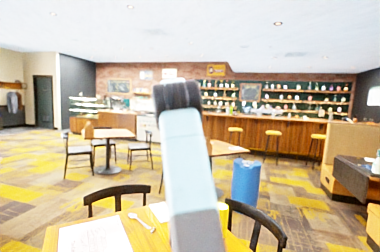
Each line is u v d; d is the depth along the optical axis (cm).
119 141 660.0
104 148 562.1
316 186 370.1
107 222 111.6
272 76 758.1
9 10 403.3
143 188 161.9
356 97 673.9
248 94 785.8
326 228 243.4
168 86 45.4
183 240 32.1
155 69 886.6
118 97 889.9
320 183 385.6
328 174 333.5
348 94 696.4
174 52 693.0
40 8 386.4
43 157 456.1
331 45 391.5
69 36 563.7
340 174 280.0
